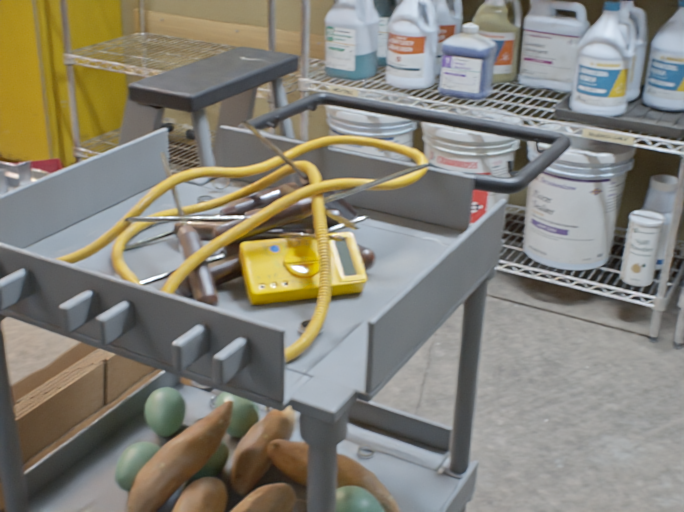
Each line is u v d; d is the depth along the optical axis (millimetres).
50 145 3672
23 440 1417
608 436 2339
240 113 2098
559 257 2831
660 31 2705
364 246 1157
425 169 1168
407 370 2591
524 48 2943
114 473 1287
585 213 2754
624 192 3130
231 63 1918
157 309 881
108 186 1234
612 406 2458
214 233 1046
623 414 2426
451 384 2533
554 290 3047
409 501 1250
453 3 3075
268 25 2995
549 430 2356
